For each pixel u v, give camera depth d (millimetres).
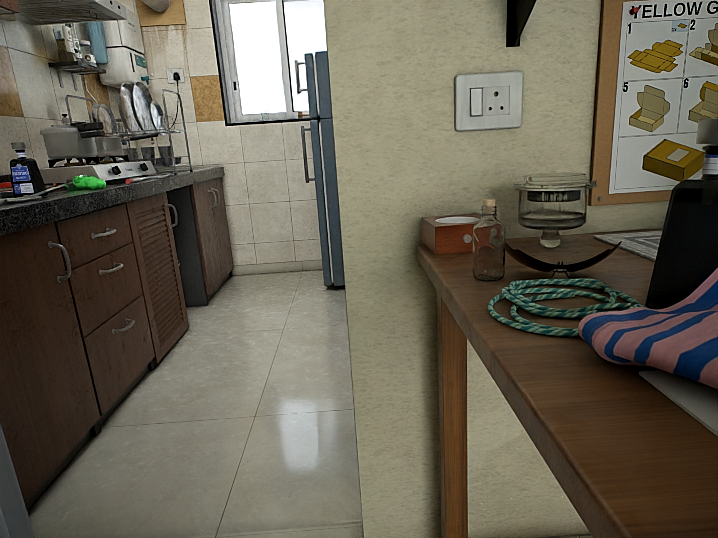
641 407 312
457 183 828
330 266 3090
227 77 3410
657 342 329
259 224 3587
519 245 778
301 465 1440
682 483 244
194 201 2845
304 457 1476
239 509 1280
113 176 2074
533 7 685
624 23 758
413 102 790
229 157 3451
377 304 883
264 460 1474
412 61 774
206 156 3444
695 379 309
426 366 919
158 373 2110
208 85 3318
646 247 699
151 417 1759
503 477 993
